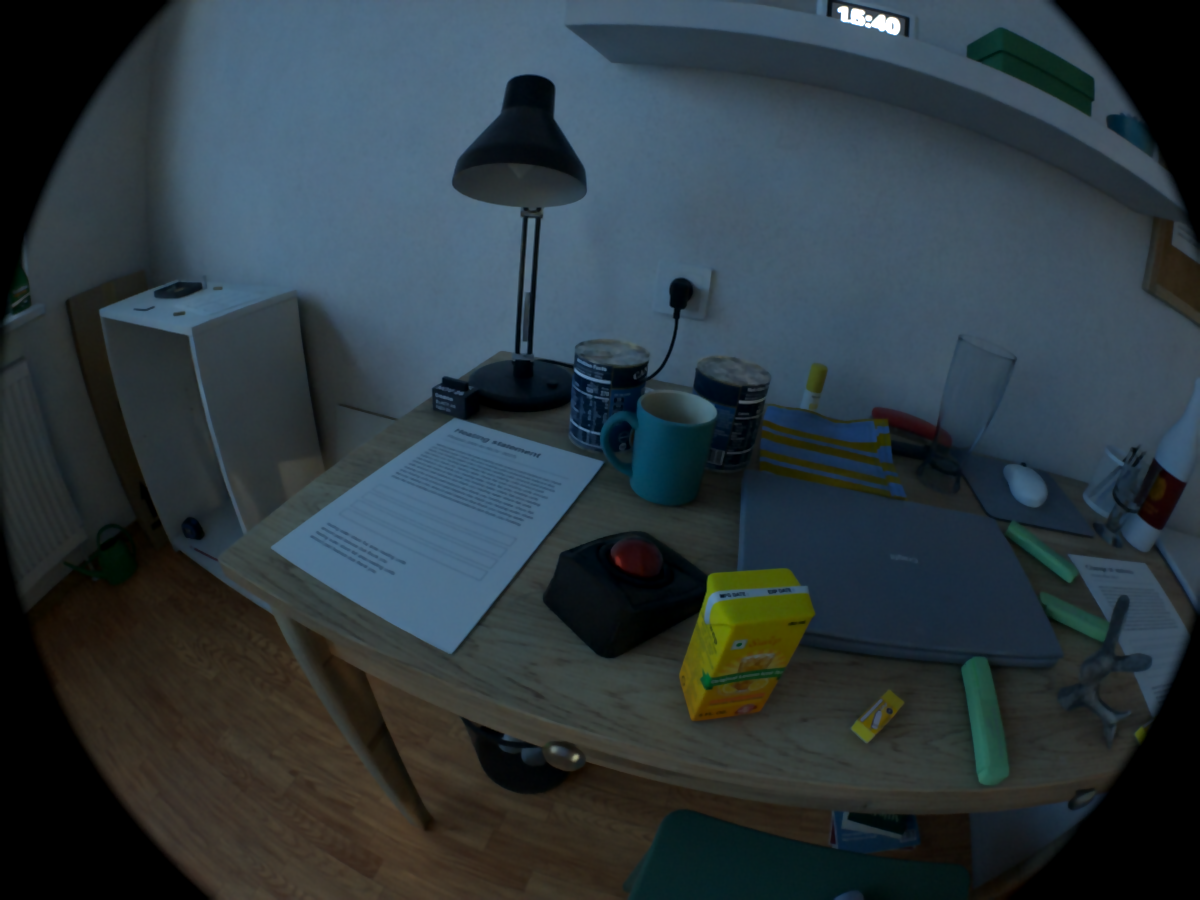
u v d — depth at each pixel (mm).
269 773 731
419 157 765
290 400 987
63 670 667
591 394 558
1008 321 613
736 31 412
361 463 518
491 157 396
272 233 921
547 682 314
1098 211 477
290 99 766
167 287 916
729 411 541
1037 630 328
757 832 440
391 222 835
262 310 850
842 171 607
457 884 634
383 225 842
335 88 737
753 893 370
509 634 347
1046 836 445
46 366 789
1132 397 564
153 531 1161
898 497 513
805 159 616
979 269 598
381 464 521
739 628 249
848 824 737
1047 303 576
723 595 263
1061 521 521
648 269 754
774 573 283
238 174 878
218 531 1249
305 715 886
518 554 422
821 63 451
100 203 839
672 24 425
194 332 698
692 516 498
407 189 798
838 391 749
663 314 779
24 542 682
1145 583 391
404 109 730
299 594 344
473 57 663
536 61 646
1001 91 345
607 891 660
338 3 649
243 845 560
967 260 600
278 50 717
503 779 803
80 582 945
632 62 607
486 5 615
